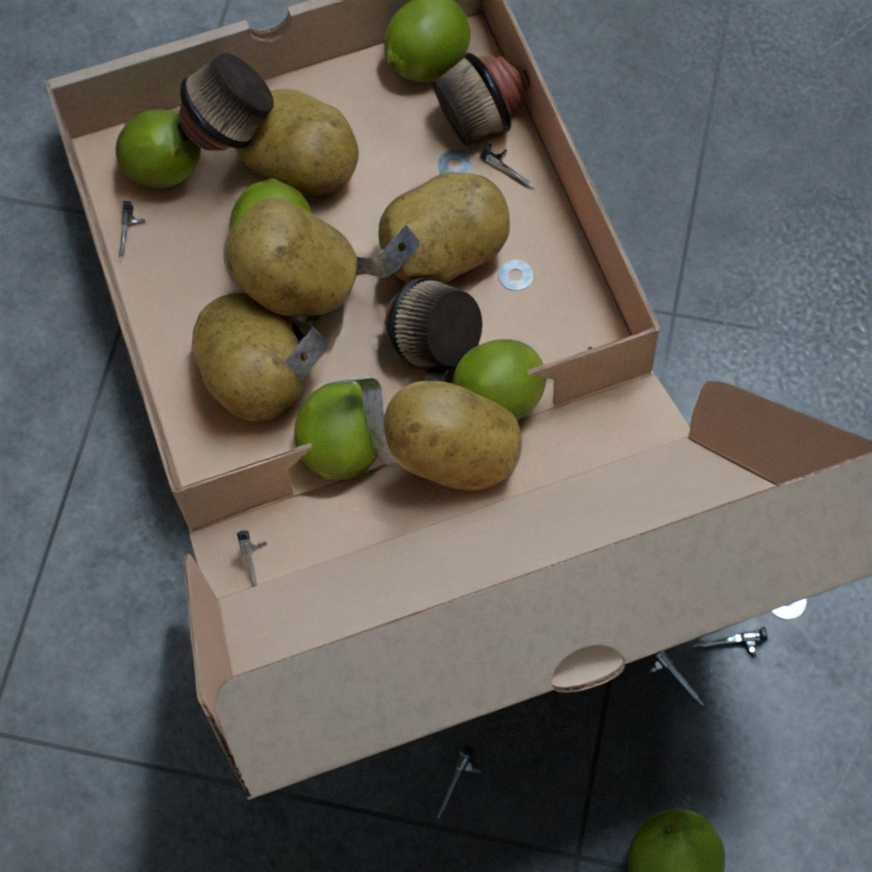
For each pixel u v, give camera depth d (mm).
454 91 1260
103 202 1294
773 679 1124
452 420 1093
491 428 1106
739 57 1337
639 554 794
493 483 1134
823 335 1231
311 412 1154
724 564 805
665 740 1109
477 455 1102
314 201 1288
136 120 1253
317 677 777
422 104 1323
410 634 781
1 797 1107
